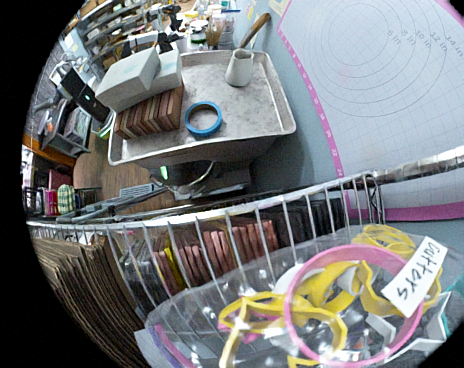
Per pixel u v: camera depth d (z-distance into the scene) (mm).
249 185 1091
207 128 327
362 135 219
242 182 1023
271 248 234
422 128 110
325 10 170
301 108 387
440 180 91
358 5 100
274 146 624
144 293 134
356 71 187
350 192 268
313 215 214
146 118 218
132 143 254
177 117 280
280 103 381
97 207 401
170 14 414
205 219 100
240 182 1018
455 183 66
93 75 823
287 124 372
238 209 110
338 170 294
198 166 541
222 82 366
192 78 339
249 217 335
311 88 319
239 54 315
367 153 216
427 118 98
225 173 996
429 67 64
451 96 50
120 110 195
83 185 849
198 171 550
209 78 356
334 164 304
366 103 193
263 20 397
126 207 524
